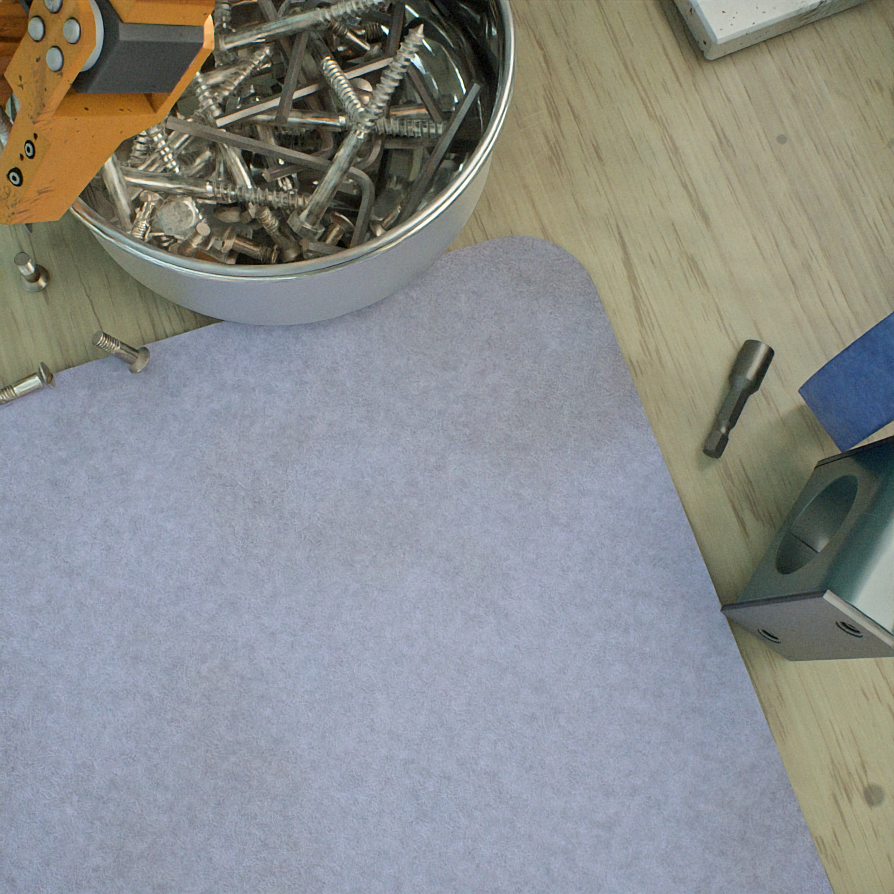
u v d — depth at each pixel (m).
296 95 0.459
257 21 0.493
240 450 0.452
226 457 0.451
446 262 0.471
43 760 0.425
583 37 0.500
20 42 0.338
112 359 0.457
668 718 0.437
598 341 0.467
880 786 0.440
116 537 0.443
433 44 0.489
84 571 0.440
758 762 0.435
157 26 0.335
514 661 0.439
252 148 0.454
